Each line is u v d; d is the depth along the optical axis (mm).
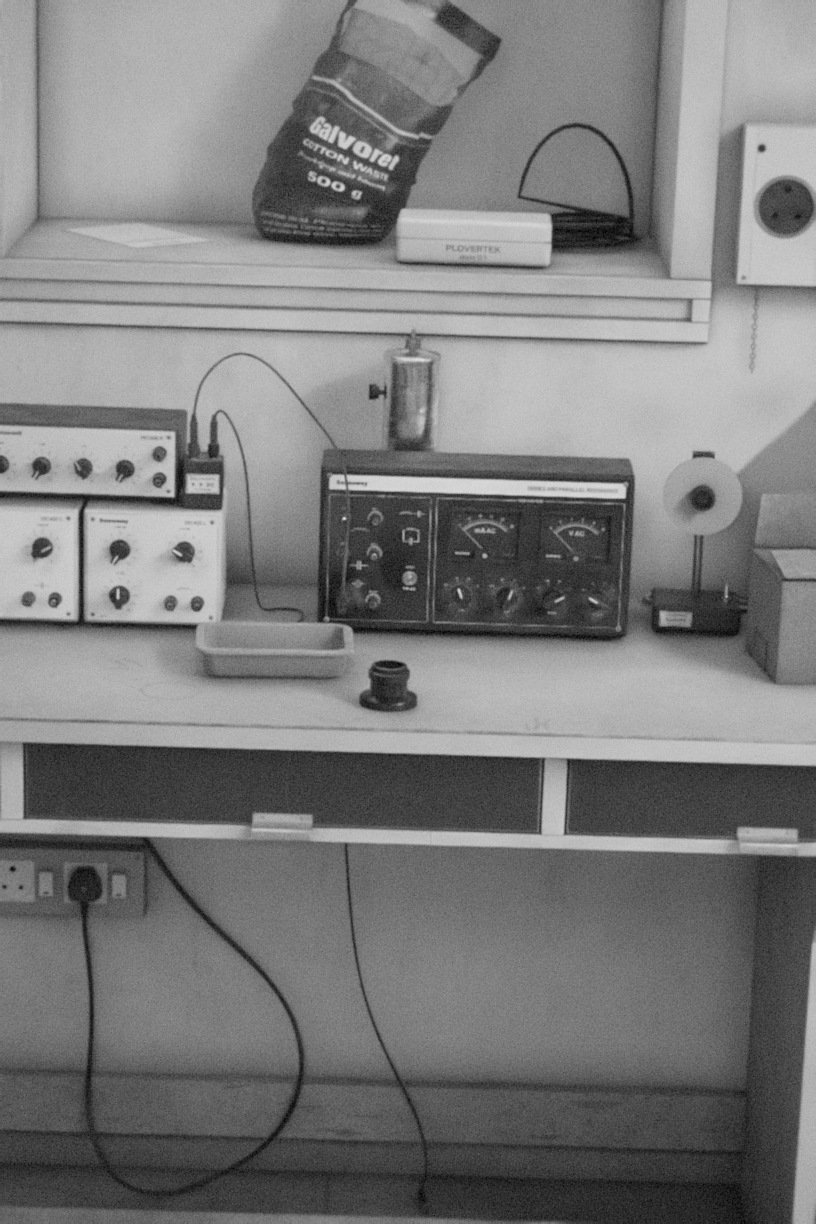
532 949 3553
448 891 3534
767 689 3087
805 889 3120
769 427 3381
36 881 3502
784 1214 3209
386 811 2971
